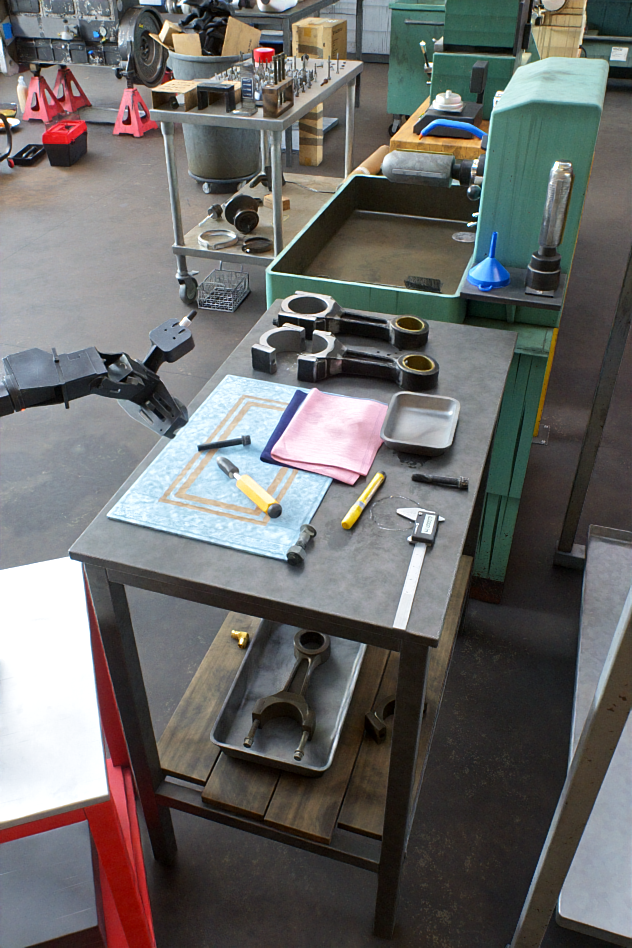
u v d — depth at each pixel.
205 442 1.363
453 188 2.384
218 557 1.145
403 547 1.161
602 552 2.241
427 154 1.977
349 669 1.732
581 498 2.265
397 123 6.053
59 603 1.309
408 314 1.821
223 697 1.679
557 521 2.580
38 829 1.044
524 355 1.823
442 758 1.901
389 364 1.509
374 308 1.839
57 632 1.260
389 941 1.580
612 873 1.532
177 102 3.271
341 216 2.385
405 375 1.487
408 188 2.426
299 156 5.560
